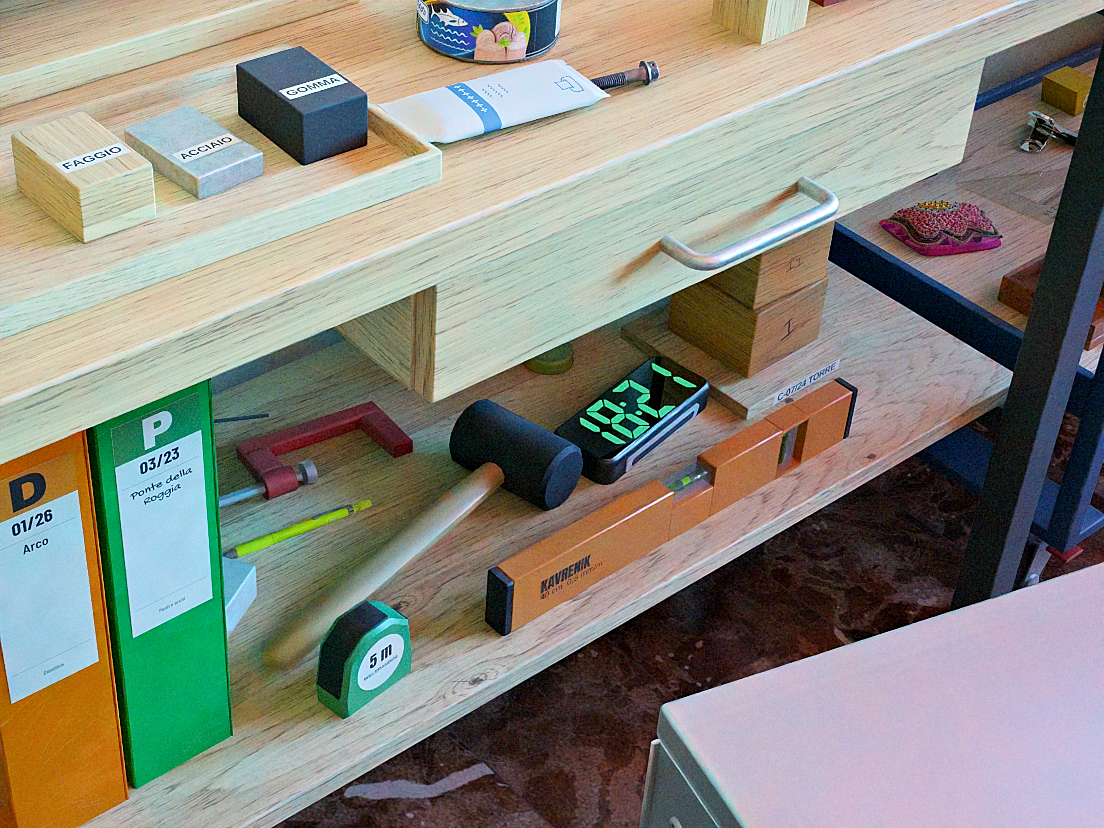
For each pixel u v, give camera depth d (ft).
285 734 4.266
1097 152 4.902
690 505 4.860
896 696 2.310
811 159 3.801
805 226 3.687
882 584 6.353
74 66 3.376
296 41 3.604
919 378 5.531
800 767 2.207
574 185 3.271
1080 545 6.580
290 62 3.269
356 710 4.321
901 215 6.309
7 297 2.830
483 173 3.249
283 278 2.951
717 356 5.450
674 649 6.042
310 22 3.673
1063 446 7.032
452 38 3.557
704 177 3.585
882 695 2.309
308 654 4.473
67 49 3.381
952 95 4.041
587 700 5.838
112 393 2.792
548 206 3.253
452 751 5.636
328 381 5.342
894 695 2.311
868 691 2.313
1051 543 6.002
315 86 3.202
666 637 6.084
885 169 4.012
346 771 4.214
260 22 3.609
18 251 2.931
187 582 3.873
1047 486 6.180
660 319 5.614
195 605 3.928
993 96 7.082
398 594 4.658
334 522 4.859
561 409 5.304
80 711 3.831
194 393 3.607
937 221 6.255
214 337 2.874
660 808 2.362
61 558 3.569
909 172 4.086
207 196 3.091
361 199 3.114
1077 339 5.284
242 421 5.171
